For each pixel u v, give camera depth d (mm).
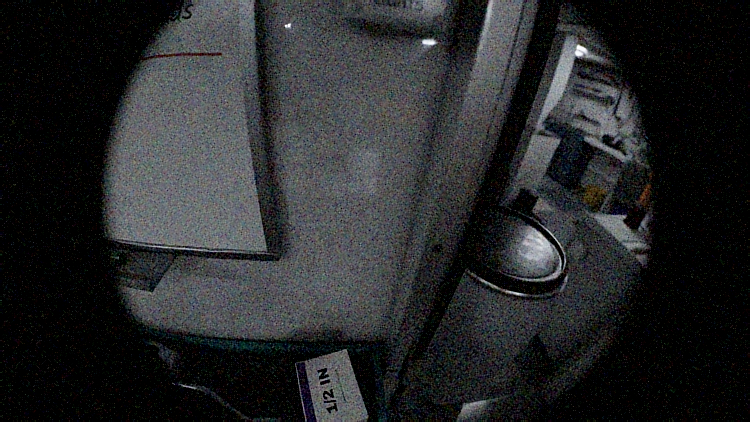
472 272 671
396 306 328
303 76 189
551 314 1337
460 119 170
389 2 138
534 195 2504
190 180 216
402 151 231
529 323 659
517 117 211
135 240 246
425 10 142
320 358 325
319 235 276
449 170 190
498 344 697
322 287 324
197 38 157
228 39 161
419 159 237
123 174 204
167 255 251
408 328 308
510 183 2691
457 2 169
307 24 169
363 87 198
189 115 186
